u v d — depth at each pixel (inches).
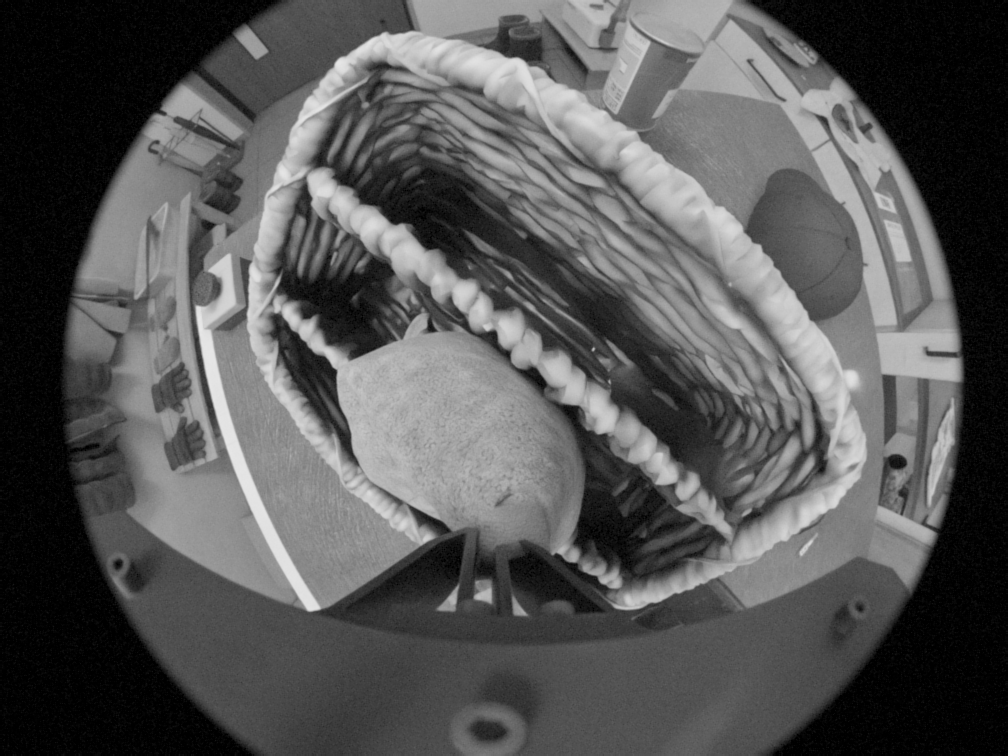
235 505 44.25
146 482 25.57
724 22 14.62
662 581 7.69
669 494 7.52
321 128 5.18
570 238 7.87
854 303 14.25
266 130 44.46
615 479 13.82
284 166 5.51
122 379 24.27
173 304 30.07
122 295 24.11
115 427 21.39
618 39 30.23
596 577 9.97
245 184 45.39
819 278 10.24
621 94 9.57
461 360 6.33
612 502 12.78
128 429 24.24
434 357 6.31
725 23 14.75
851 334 14.38
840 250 9.11
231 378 14.23
